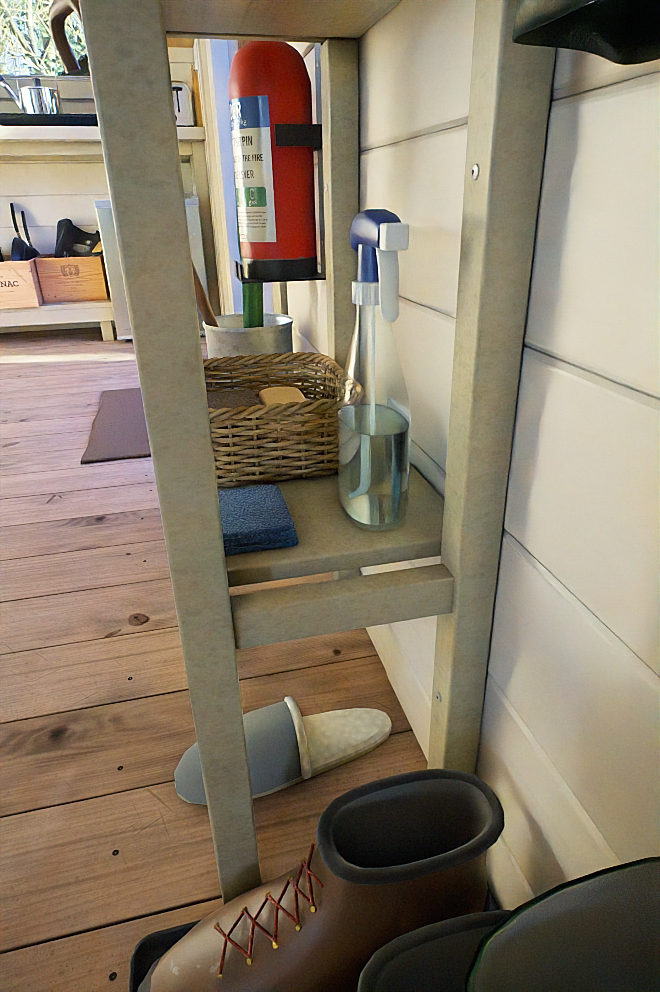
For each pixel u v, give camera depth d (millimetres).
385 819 519
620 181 312
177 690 860
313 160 855
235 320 1211
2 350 2921
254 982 457
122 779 728
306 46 883
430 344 576
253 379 770
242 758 509
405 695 799
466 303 413
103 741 780
